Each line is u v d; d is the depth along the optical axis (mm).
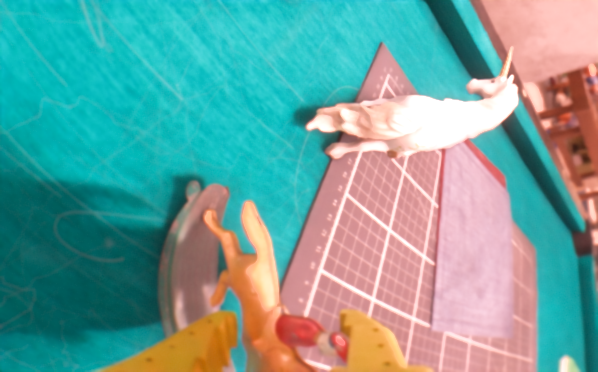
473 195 351
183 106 123
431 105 184
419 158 286
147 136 103
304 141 183
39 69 68
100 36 96
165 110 115
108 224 73
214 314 63
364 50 272
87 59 88
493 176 433
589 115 3030
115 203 79
